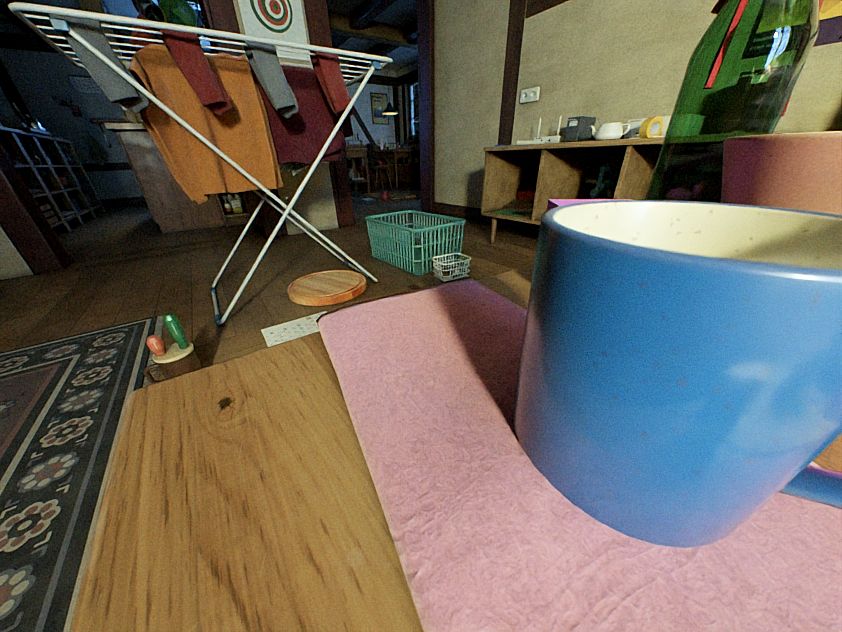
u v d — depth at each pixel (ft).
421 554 0.293
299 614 0.278
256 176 3.870
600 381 0.233
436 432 0.414
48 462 2.079
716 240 0.331
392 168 23.823
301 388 0.560
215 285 5.151
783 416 0.181
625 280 0.194
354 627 0.269
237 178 3.813
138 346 3.418
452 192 10.054
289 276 5.448
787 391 0.172
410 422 0.439
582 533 0.285
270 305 4.360
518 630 0.241
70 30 2.301
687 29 4.594
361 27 13.862
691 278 0.168
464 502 0.322
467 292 0.838
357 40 16.618
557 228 0.242
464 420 0.423
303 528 0.345
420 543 0.301
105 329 3.803
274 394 0.547
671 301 0.179
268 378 0.588
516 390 0.379
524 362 0.337
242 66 3.395
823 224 0.259
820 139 0.504
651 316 0.189
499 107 7.670
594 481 0.275
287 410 0.511
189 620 0.276
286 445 0.447
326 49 3.210
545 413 0.300
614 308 0.206
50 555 1.569
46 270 6.109
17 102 13.517
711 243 0.335
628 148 4.194
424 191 11.018
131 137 8.170
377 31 14.597
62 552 1.581
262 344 3.390
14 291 5.195
